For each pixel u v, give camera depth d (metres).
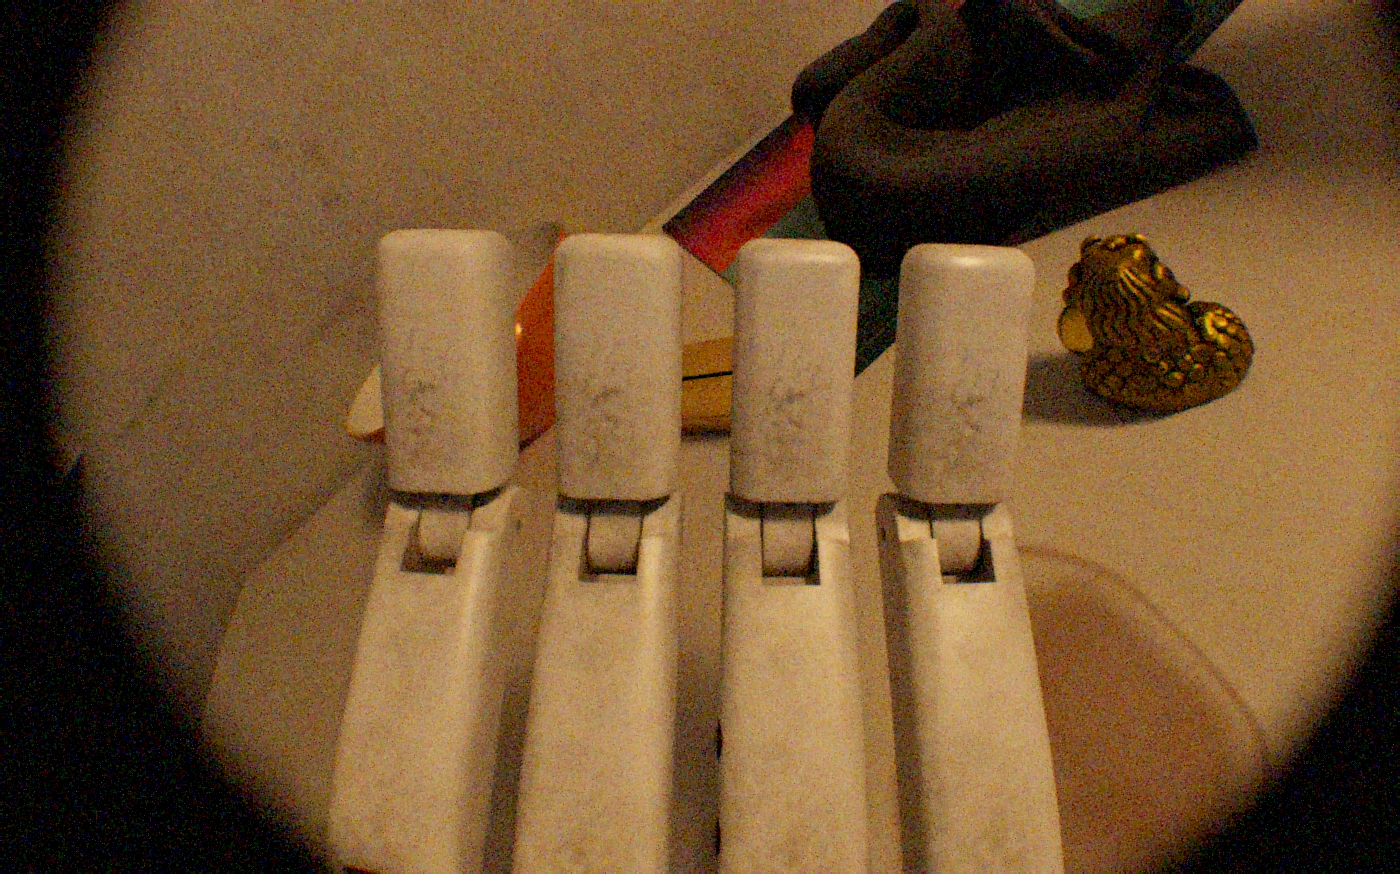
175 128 0.348
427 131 0.408
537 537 0.260
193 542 0.433
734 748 0.058
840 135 0.226
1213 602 0.112
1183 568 0.120
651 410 0.067
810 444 0.068
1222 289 0.159
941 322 0.067
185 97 0.344
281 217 0.390
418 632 0.062
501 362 0.069
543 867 0.051
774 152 0.413
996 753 0.058
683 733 0.158
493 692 0.064
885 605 0.074
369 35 0.375
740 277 0.067
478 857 0.056
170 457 0.408
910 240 0.241
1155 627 0.116
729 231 0.364
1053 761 0.109
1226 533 0.119
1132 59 0.195
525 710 0.193
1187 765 0.095
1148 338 0.137
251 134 0.367
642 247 0.065
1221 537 0.120
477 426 0.067
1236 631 0.106
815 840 0.053
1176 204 0.189
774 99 0.491
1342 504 0.108
